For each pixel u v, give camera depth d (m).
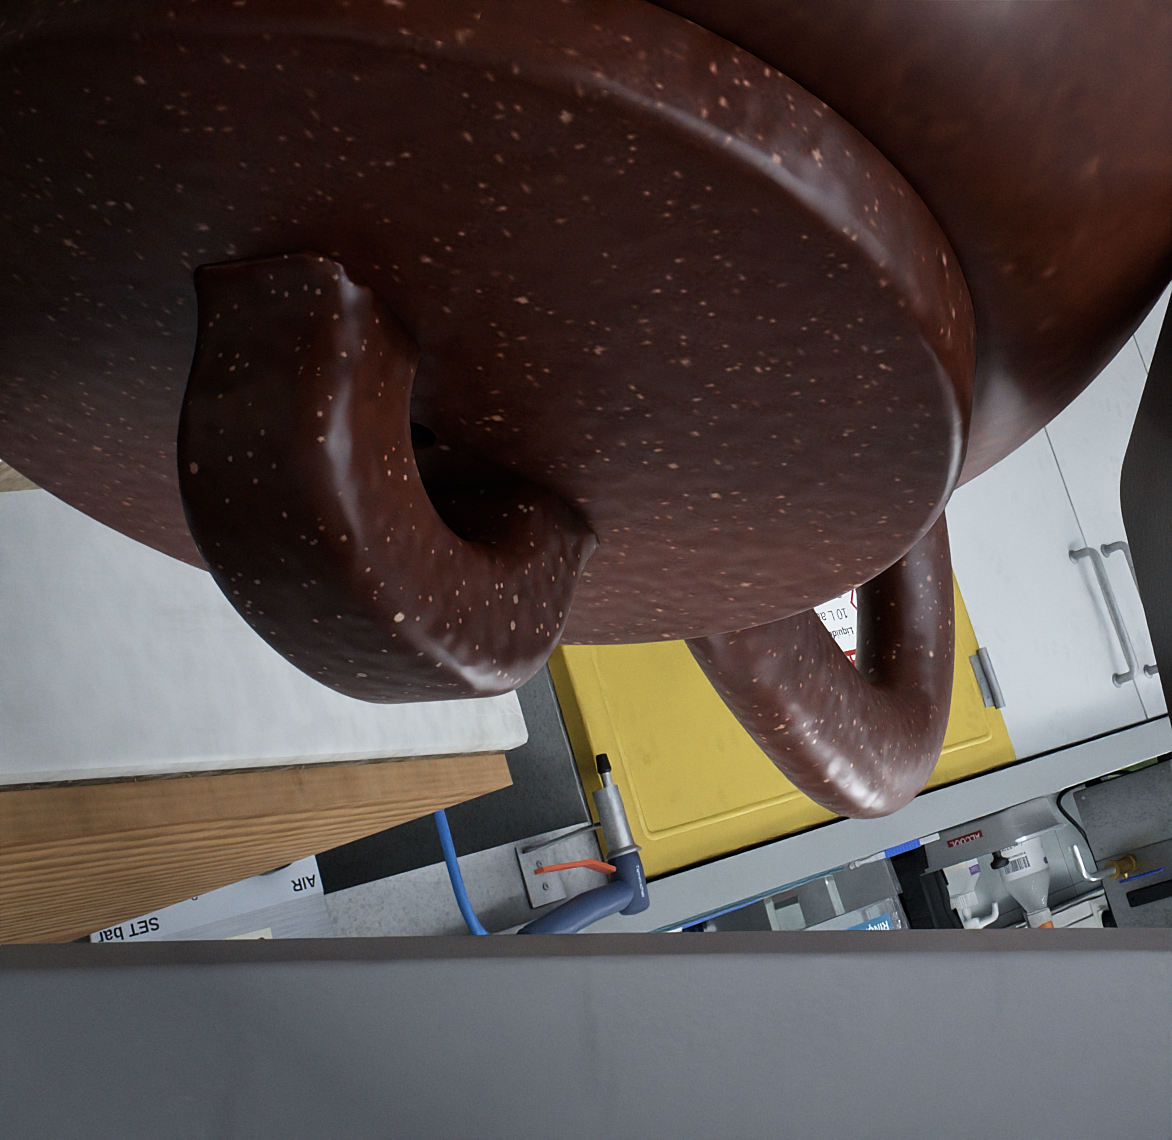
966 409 0.122
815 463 0.125
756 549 0.134
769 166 0.106
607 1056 0.072
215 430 0.110
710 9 0.106
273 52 0.101
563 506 0.130
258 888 1.659
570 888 1.887
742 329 0.114
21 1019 0.071
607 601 0.142
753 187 0.106
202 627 1.005
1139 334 2.977
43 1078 0.069
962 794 2.267
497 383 0.119
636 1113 0.071
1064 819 3.419
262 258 0.112
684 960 0.076
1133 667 2.580
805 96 0.109
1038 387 0.135
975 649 2.402
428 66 0.101
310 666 0.117
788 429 0.122
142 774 0.933
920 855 2.478
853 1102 0.072
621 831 1.798
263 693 1.040
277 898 1.668
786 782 2.096
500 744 1.316
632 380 0.118
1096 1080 0.074
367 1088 0.070
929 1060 0.074
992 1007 0.076
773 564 0.136
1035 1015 0.076
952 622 0.198
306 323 0.111
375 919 1.729
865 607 0.195
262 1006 0.072
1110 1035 0.076
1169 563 0.143
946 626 0.196
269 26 0.100
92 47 0.102
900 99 0.111
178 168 0.107
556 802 1.957
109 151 0.107
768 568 0.137
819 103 0.110
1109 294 0.131
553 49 0.101
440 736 1.226
